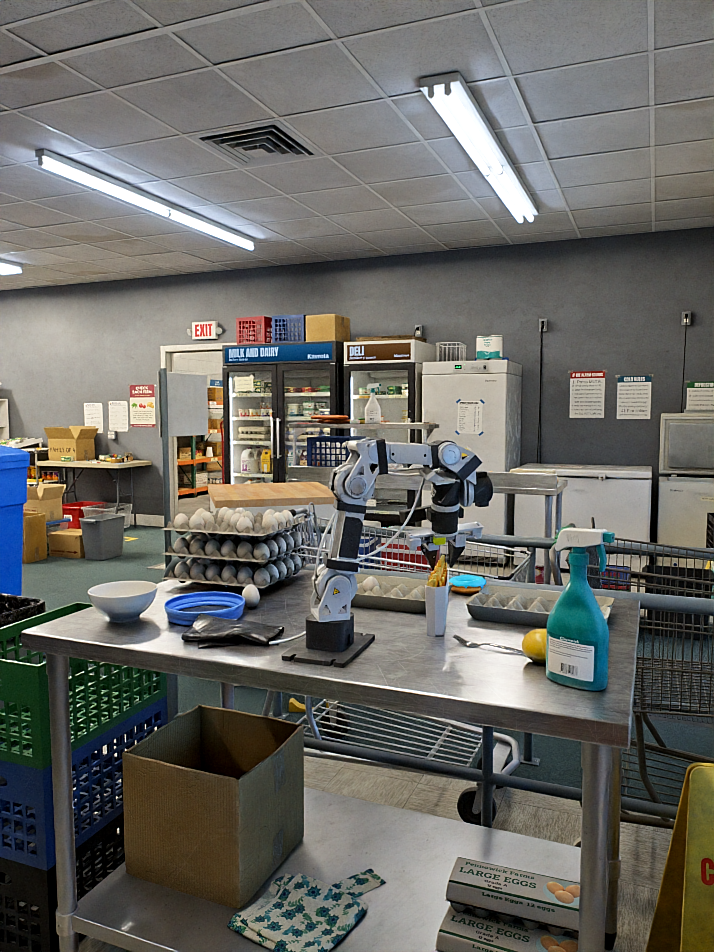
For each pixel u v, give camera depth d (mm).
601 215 5702
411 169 4599
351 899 1617
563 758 2798
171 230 6148
